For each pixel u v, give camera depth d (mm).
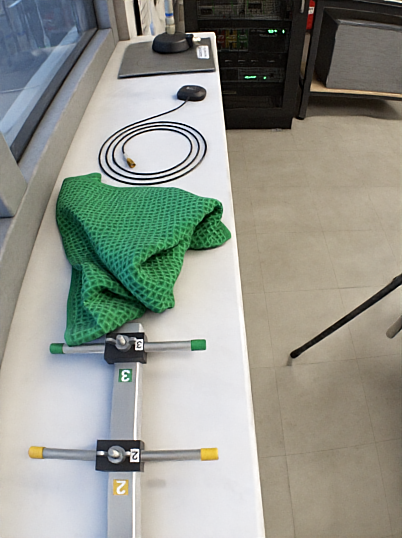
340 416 1110
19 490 225
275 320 1319
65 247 354
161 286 290
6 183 305
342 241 1550
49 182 404
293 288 1403
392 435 1067
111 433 240
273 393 1157
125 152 462
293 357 1217
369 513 923
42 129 416
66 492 228
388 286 882
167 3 590
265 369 1207
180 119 511
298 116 2152
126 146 470
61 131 435
